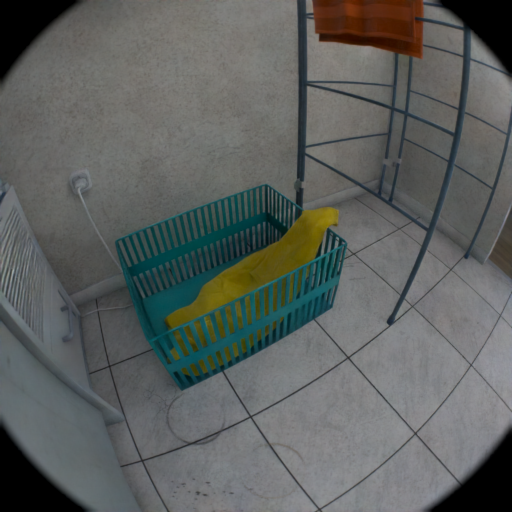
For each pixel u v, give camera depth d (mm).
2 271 360
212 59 638
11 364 235
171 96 652
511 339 627
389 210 1215
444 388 574
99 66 491
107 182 696
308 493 427
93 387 621
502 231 1088
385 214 1191
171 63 591
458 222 988
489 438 406
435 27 628
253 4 566
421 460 435
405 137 1082
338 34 497
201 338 714
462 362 620
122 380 650
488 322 704
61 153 568
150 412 587
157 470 467
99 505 216
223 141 819
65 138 552
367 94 977
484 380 553
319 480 451
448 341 685
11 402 190
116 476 340
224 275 876
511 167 649
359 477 441
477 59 558
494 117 630
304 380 657
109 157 659
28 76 382
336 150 1078
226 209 977
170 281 897
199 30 562
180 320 769
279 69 751
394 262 958
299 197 965
